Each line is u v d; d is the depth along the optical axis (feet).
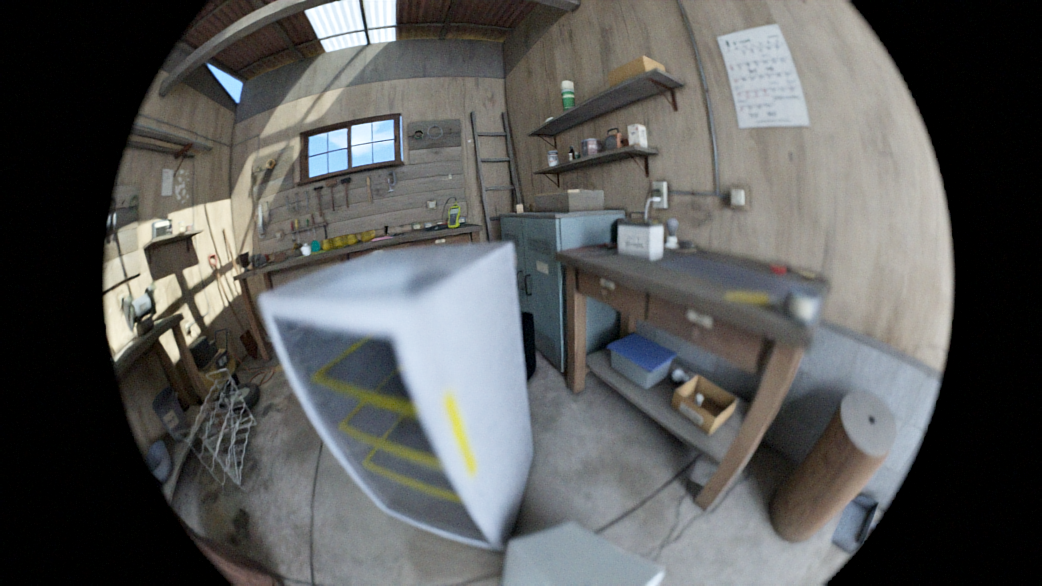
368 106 6.194
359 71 5.650
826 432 1.008
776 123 1.657
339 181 6.424
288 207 5.790
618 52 3.360
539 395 4.286
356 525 1.678
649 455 2.745
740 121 2.084
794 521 0.754
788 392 1.979
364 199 6.929
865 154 0.716
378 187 7.035
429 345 0.988
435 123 7.250
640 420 3.405
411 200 7.587
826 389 1.448
